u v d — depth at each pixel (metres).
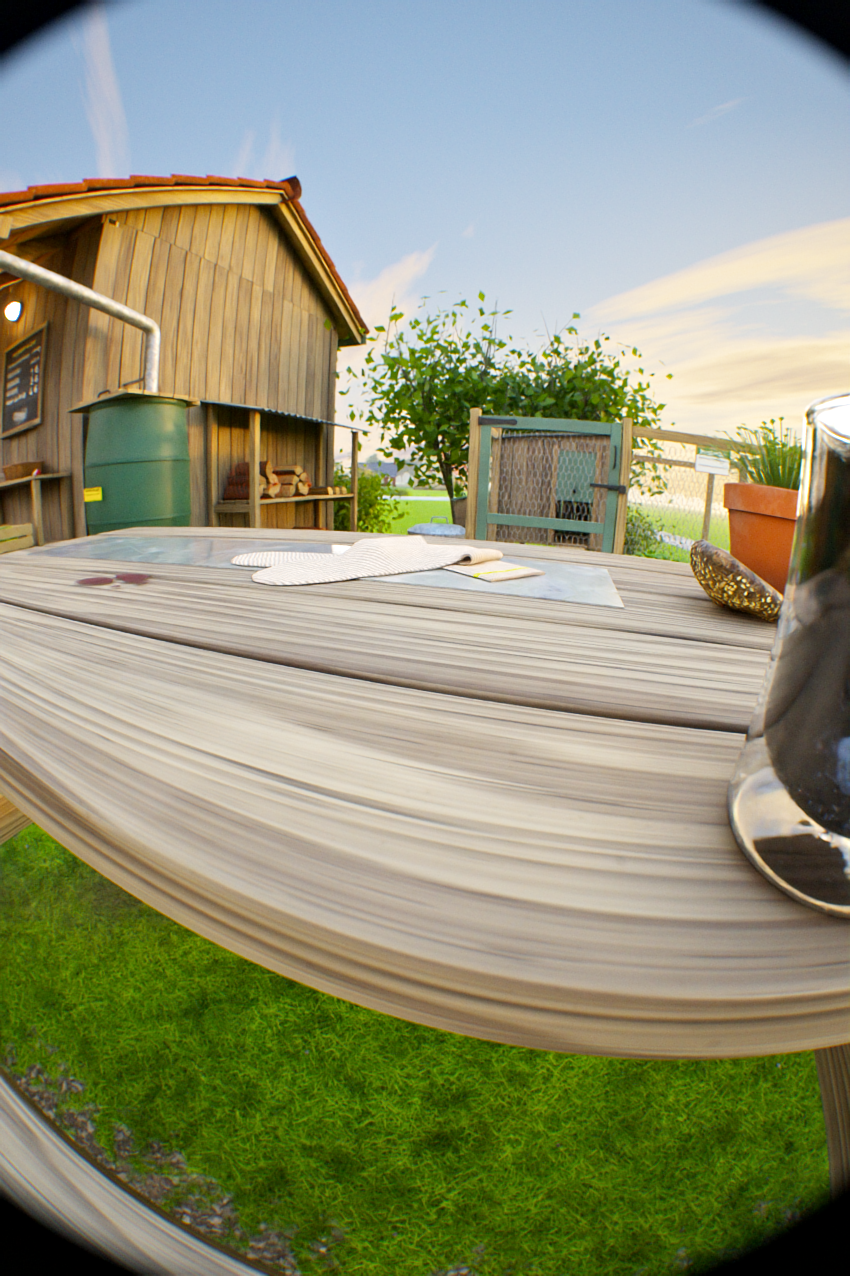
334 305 3.808
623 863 0.109
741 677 0.232
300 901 0.097
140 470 1.821
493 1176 0.336
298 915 0.093
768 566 0.424
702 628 0.325
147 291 2.017
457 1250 0.216
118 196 1.414
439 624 0.312
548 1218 0.255
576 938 0.087
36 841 0.870
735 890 0.093
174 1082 0.431
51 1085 0.335
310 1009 0.625
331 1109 0.443
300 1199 0.284
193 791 0.132
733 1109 0.356
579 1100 0.449
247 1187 0.287
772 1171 0.213
